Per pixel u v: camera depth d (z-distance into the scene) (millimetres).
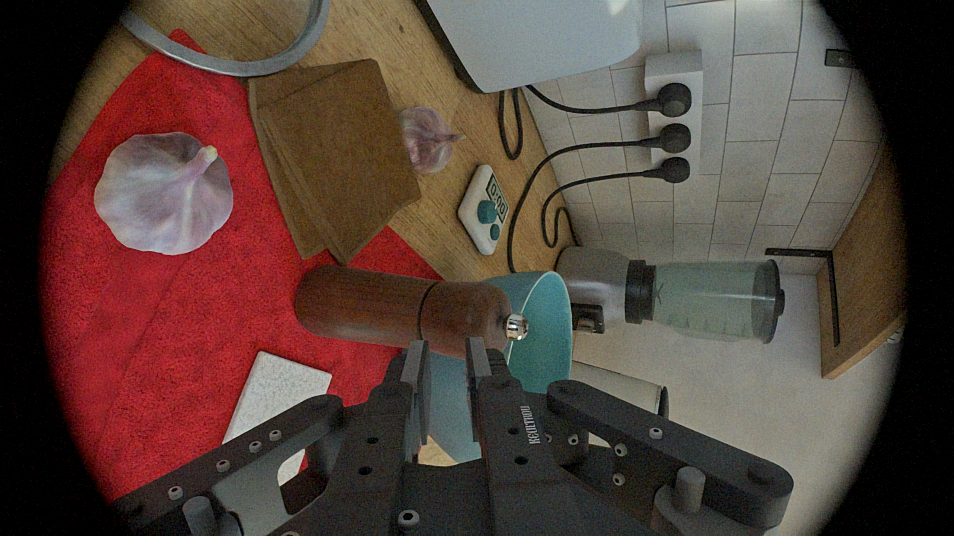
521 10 308
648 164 619
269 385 220
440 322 187
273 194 224
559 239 758
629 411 88
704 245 779
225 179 166
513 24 322
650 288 665
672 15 393
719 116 493
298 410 94
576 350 911
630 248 874
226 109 194
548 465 64
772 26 361
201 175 139
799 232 647
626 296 675
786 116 455
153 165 134
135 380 161
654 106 444
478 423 108
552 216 711
